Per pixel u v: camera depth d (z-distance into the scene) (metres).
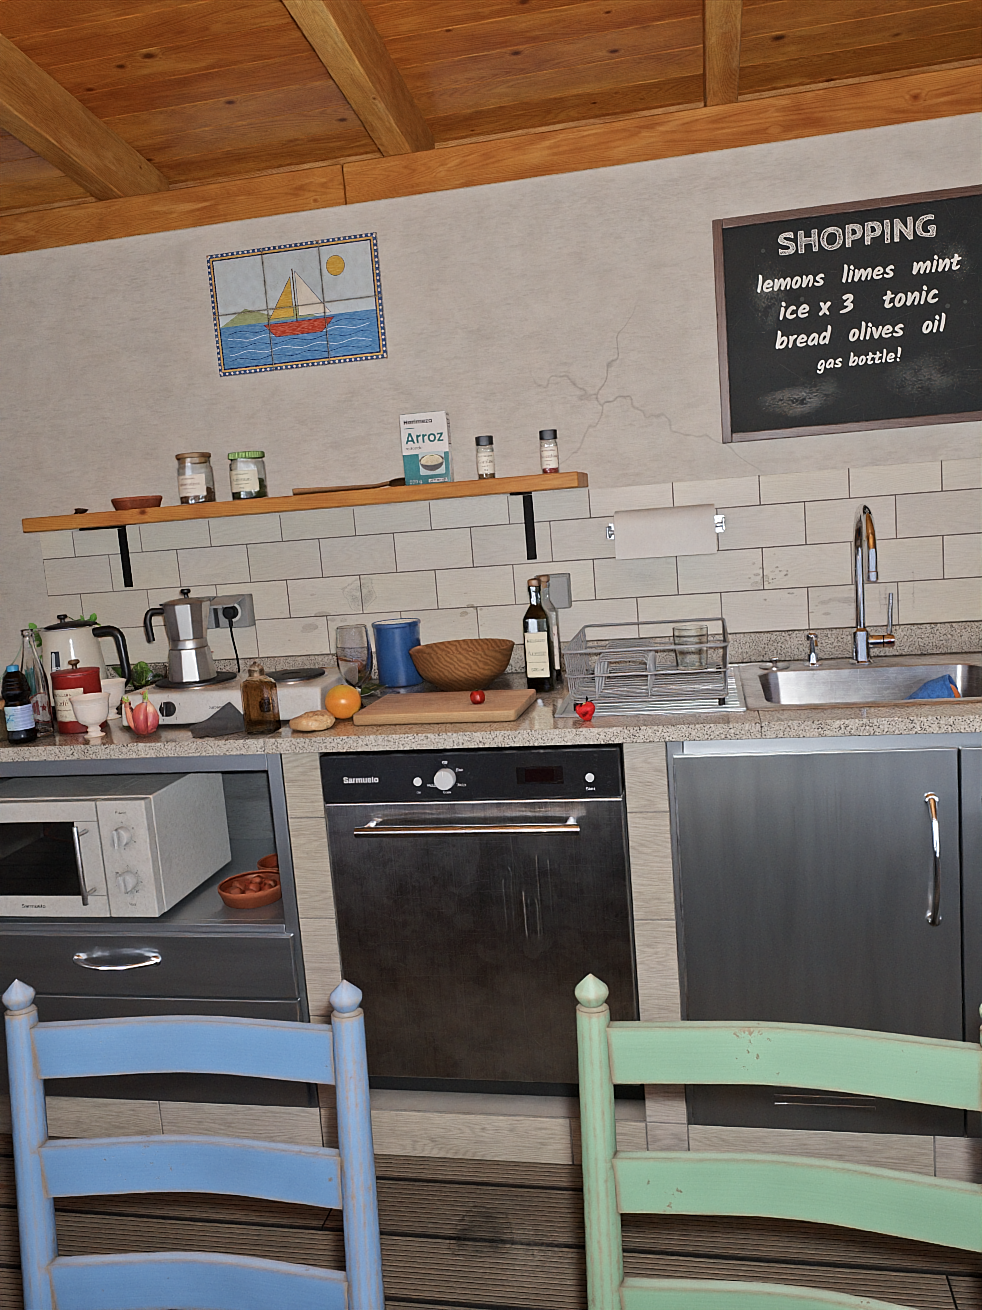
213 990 2.177
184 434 2.729
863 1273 1.753
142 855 2.182
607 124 2.557
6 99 2.361
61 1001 2.257
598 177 2.429
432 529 2.625
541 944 2.029
